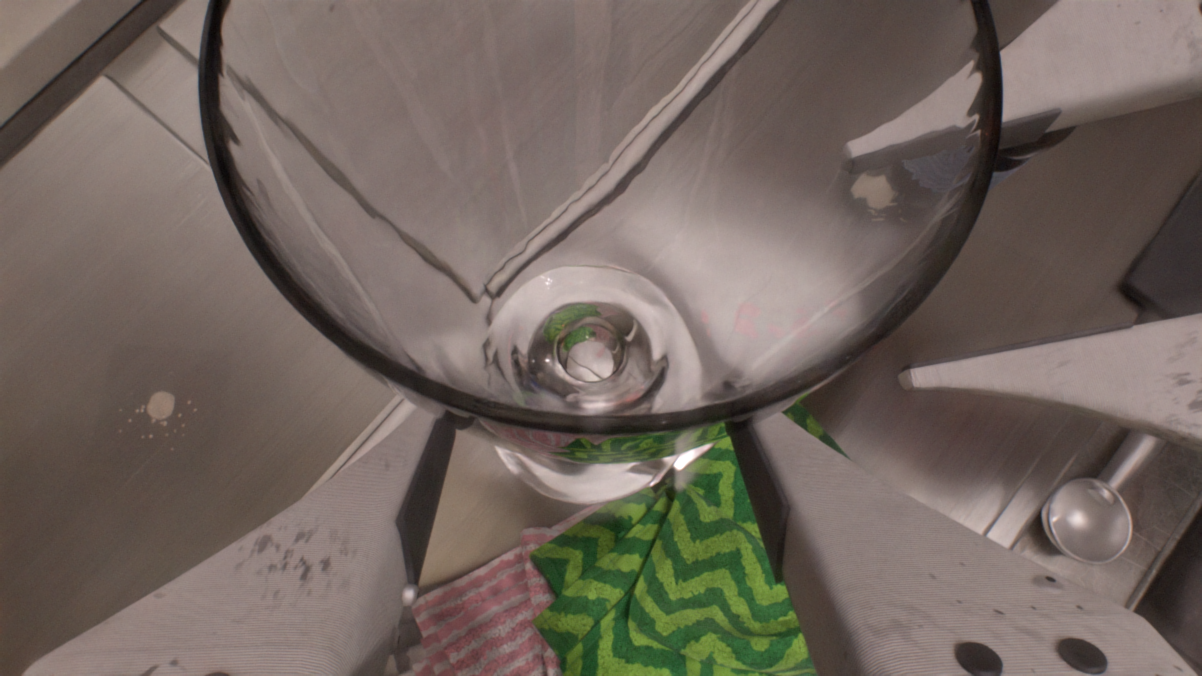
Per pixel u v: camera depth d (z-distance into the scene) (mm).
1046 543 550
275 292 458
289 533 100
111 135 479
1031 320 458
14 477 433
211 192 471
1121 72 145
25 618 417
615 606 373
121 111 483
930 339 455
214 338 451
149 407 442
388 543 100
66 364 447
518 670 361
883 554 93
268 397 444
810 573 96
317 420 441
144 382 445
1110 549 528
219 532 427
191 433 439
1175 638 1266
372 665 90
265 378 446
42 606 418
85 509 429
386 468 116
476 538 428
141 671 77
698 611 372
